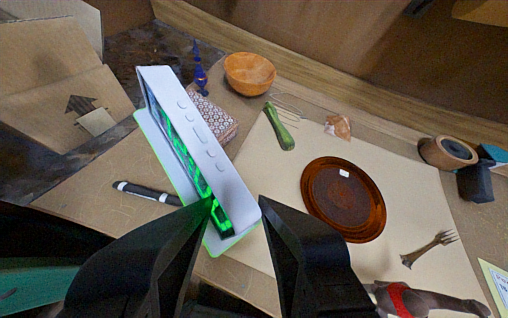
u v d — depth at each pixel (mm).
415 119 620
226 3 592
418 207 470
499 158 537
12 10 366
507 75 504
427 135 643
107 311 54
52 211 323
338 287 62
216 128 407
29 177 345
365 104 639
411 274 378
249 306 968
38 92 308
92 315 53
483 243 451
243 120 517
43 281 281
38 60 290
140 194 344
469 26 460
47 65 300
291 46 608
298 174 453
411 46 508
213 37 665
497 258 438
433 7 452
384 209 438
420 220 450
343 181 466
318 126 565
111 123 417
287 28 575
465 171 551
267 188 415
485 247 447
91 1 554
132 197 351
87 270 57
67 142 367
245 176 420
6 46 265
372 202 448
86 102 361
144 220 334
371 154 542
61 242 573
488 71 506
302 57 602
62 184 346
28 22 267
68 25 294
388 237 410
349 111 640
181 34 690
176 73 569
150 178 377
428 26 474
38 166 356
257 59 580
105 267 57
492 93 536
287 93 631
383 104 618
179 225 81
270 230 115
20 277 253
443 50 497
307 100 628
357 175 485
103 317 53
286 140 456
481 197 474
